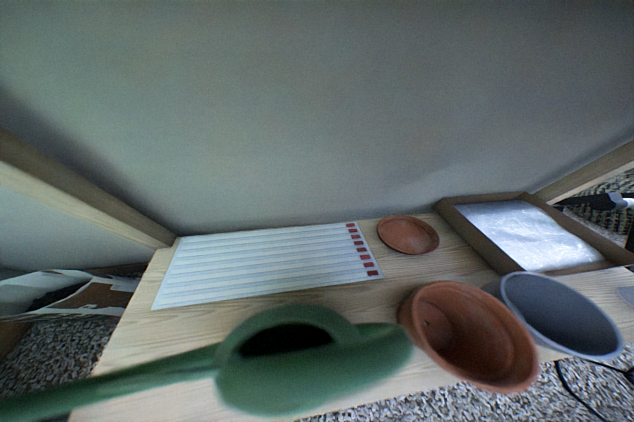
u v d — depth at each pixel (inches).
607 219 33.13
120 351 10.58
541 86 9.71
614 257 15.23
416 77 8.45
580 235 16.86
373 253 16.00
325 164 12.59
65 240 16.47
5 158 7.17
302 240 16.76
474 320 10.57
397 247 16.37
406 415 16.40
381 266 15.08
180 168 11.16
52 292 18.01
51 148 8.99
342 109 9.30
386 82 8.46
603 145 15.14
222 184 12.91
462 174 16.01
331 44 6.98
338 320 8.03
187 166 11.10
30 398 5.20
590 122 12.58
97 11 5.53
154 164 10.64
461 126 11.32
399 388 9.74
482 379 7.82
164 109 8.16
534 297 11.95
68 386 5.77
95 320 19.69
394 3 6.25
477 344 9.93
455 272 14.85
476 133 12.01
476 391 17.67
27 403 5.10
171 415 8.83
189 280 13.66
